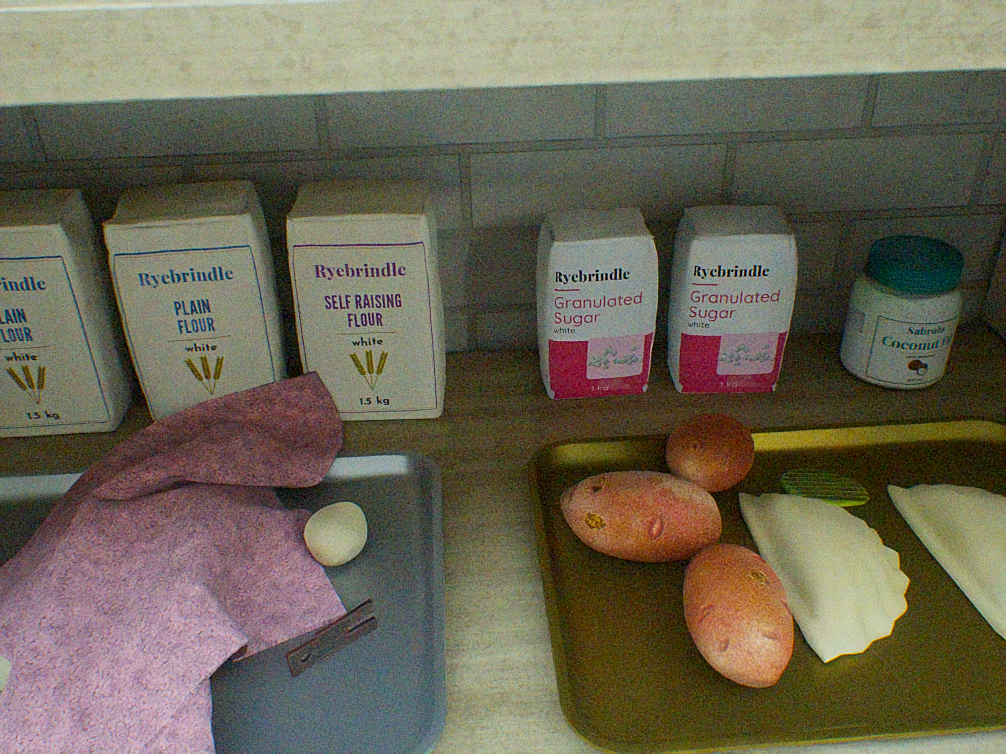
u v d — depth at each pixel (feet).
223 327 2.281
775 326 2.412
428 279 2.242
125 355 2.488
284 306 2.706
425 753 1.543
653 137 2.522
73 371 2.313
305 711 1.677
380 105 2.420
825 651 1.740
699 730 1.630
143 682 1.595
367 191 2.255
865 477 2.217
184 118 2.399
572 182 2.572
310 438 2.357
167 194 2.252
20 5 0.552
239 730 1.645
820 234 2.716
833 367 2.650
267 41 0.569
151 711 1.568
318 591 1.910
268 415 2.389
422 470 2.213
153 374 2.321
